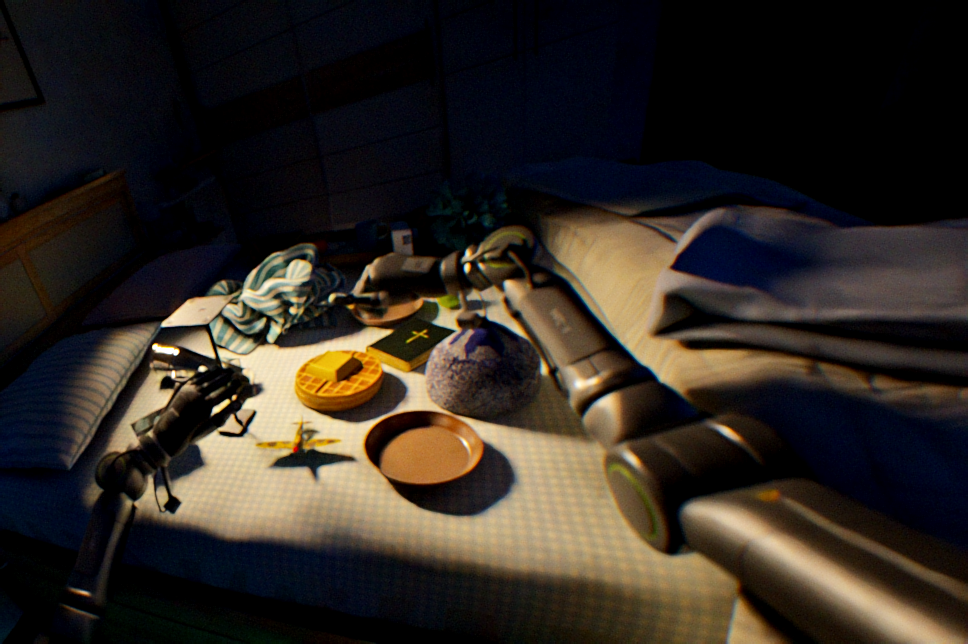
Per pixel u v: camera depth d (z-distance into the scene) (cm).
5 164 166.7
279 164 298.2
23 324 151.8
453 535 51.5
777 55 176.4
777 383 35.2
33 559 101.5
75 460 92.4
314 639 62.4
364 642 58.9
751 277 44.8
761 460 25.1
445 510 54.9
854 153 157.6
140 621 91.6
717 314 41.3
